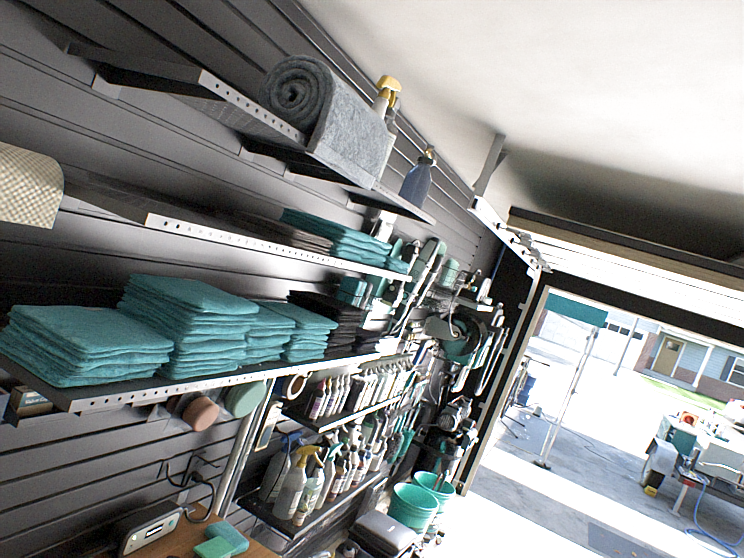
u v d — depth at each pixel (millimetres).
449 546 3715
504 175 2520
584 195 2368
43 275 968
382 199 1757
